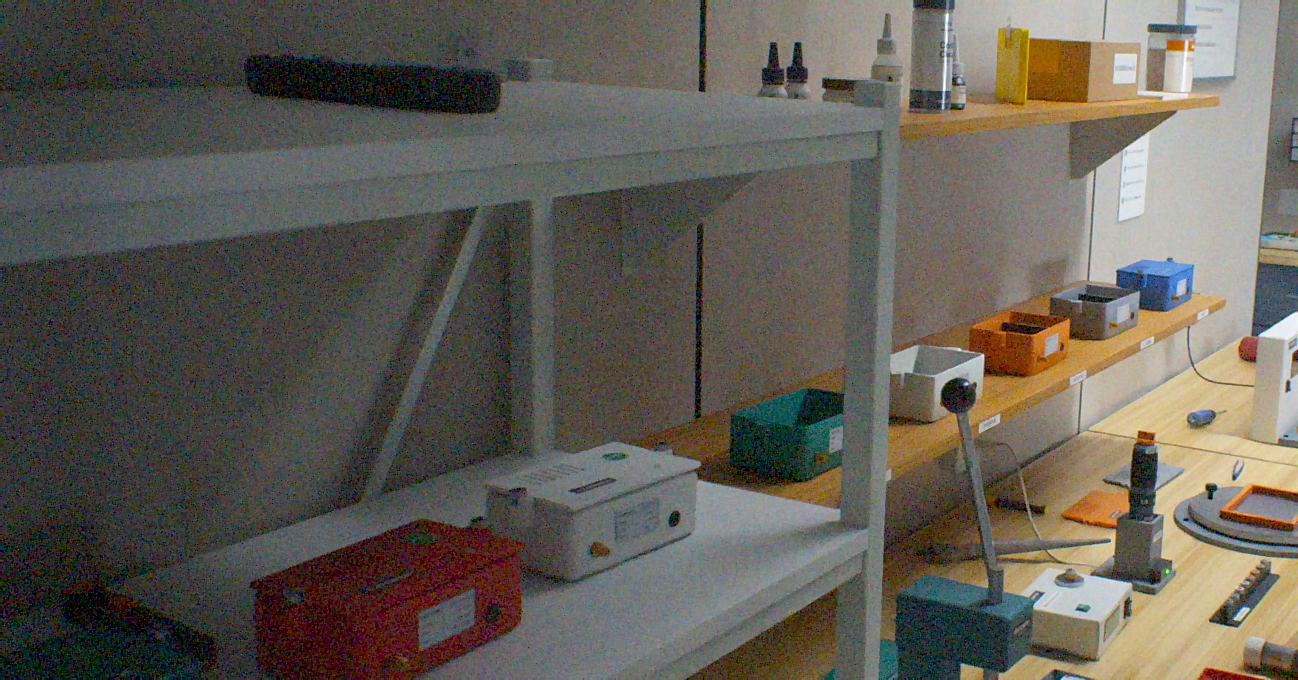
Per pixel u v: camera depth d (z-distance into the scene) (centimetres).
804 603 122.0
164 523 115.5
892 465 162.0
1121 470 264.2
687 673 108.1
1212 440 289.2
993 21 235.9
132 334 111.1
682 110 109.4
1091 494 249.9
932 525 233.8
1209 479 264.0
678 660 106.9
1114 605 191.5
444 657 99.1
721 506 133.7
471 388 143.3
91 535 110.2
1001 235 249.0
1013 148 248.9
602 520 115.9
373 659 93.3
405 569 99.0
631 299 163.4
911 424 178.3
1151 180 313.7
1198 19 324.6
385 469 132.4
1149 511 211.5
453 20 135.3
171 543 116.3
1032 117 193.8
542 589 113.1
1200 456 278.0
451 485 136.2
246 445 121.3
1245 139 374.1
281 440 124.3
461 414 142.5
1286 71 575.7
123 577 113.0
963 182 233.5
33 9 101.6
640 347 165.9
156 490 114.5
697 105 115.7
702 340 176.3
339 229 126.9
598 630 106.1
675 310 170.8
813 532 128.1
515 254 142.9
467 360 142.3
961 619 148.5
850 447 129.1
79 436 108.4
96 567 110.9
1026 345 203.9
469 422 143.6
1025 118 191.9
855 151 120.1
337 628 92.8
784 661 182.6
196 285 115.4
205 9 113.1
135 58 108.6
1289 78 575.6
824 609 199.1
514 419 146.2
